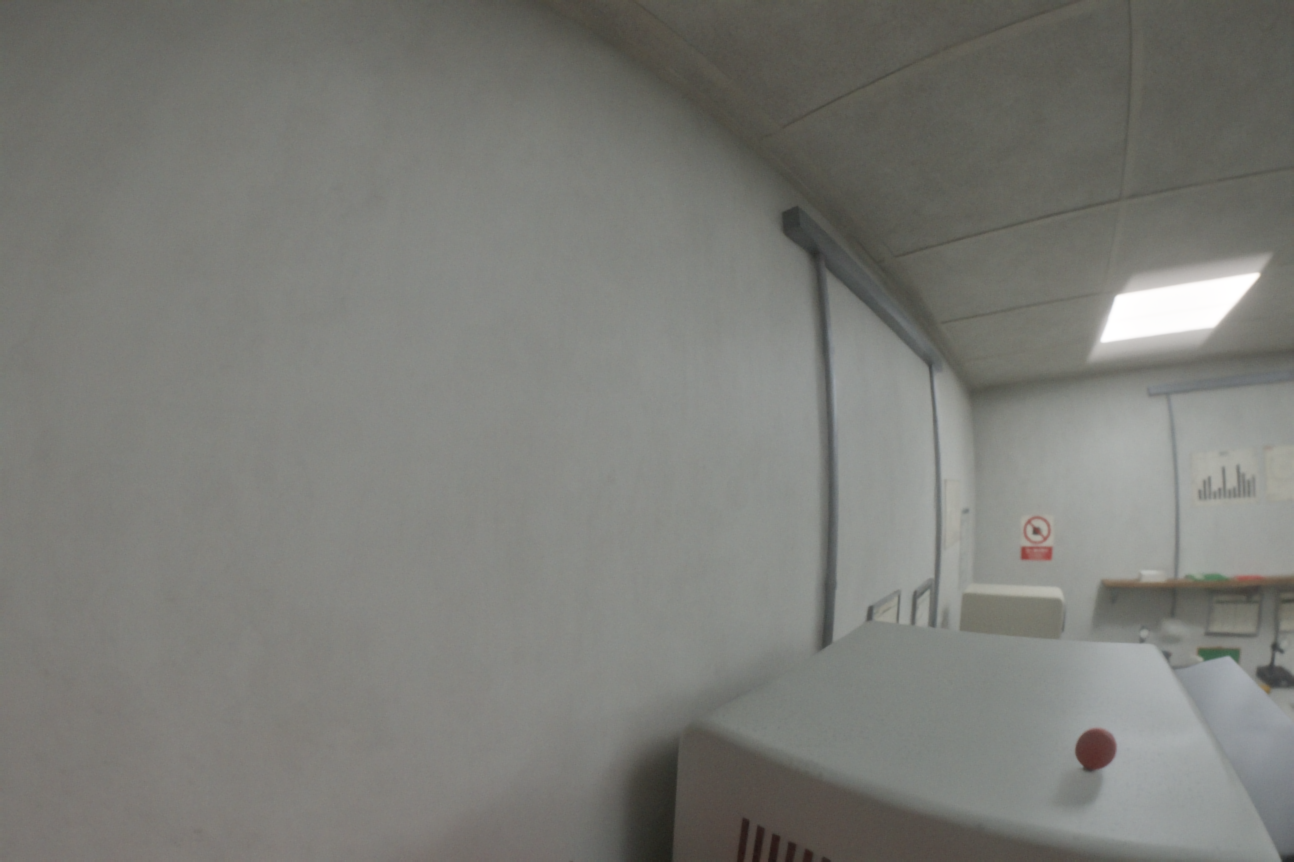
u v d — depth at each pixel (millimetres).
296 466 256
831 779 246
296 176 252
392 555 299
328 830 217
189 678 179
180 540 193
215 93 193
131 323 172
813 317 802
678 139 577
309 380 266
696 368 552
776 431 669
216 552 210
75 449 143
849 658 472
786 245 761
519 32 396
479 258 365
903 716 314
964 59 433
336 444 278
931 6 365
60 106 99
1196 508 1252
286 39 225
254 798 187
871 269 1116
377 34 284
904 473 1143
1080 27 296
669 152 559
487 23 367
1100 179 563
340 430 280
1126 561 1528
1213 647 1010
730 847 292
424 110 325
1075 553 1766
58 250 125
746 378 625
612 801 405
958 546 1780
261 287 240
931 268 1085
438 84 333
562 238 429
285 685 227
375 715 268
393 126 306
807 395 751
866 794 224
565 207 433
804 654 696
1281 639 676
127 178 156
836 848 226
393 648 288
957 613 1797
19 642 92
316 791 221
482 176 368
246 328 233
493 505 361
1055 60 368
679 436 521
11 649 86
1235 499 1076
